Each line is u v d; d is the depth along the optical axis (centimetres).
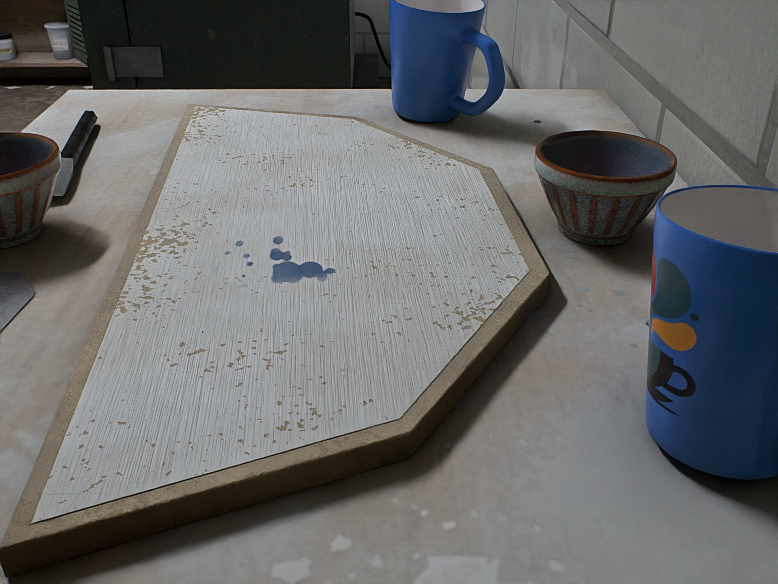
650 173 56.0
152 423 36.0
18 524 30.8
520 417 39.1
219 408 36.9
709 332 31.8
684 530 32.8
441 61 73.3
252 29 115.0
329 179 61.0
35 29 355.6
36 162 56.9
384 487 34.9
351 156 65.3
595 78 94.4
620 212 52.3
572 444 37.4
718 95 60.7
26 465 35.9
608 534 32.6
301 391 38.1
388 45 364.0
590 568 31.1
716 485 35.1
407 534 32.6
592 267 52.5
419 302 45.3
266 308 44.6
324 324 43.2
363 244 51.5
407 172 62.3
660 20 72.7
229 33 115.2
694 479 35.4
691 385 33.3
